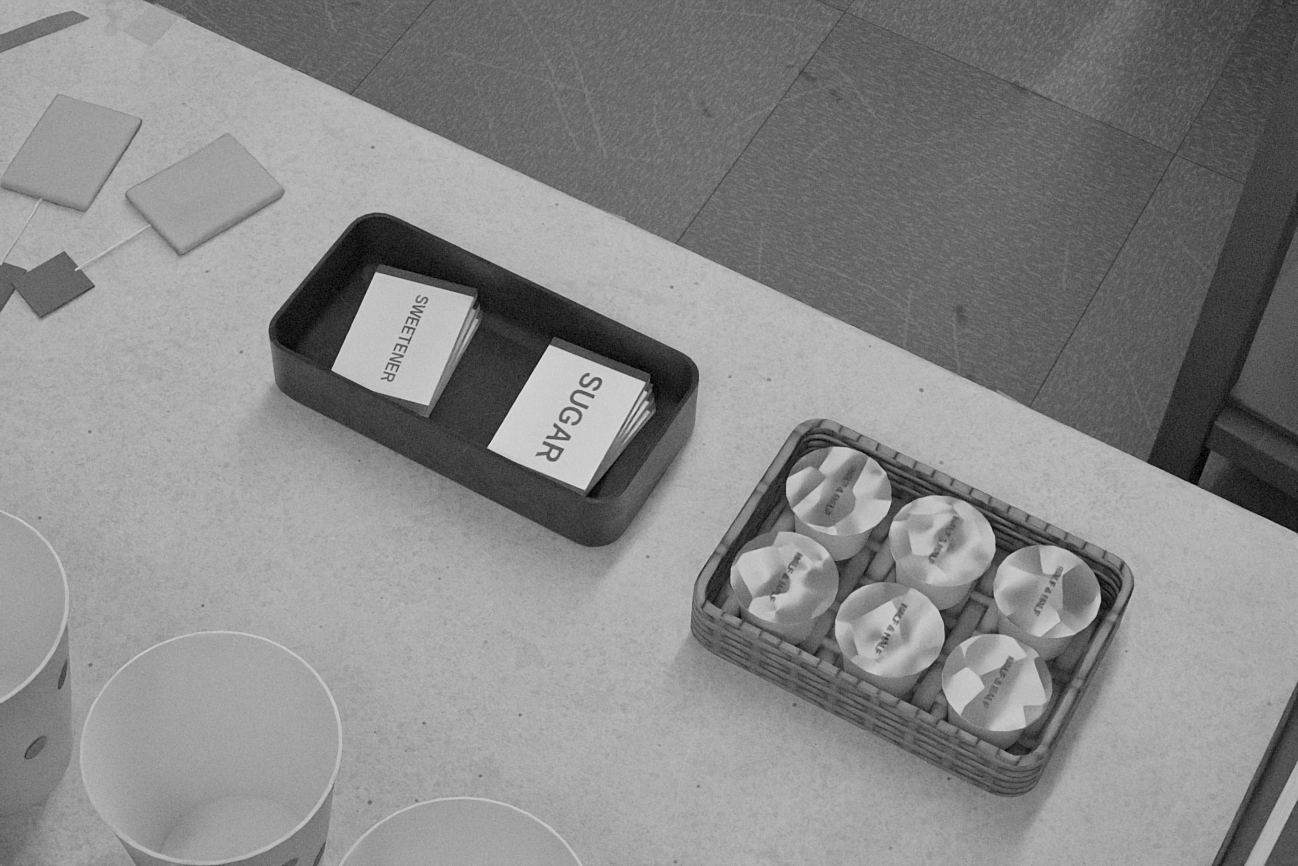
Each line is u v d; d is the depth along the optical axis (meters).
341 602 0.883
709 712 0.863
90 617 0.875
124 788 0.782
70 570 0.886
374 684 0.864
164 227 0.973
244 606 0.881
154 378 0.937
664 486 0.917
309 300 0.932
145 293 0.961
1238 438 1.603
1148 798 0.849
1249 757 0.860
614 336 0.922
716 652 0.869
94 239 0.975
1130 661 0.881
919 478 0.893
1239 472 1.835
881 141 2.012
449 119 2.008
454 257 0.939
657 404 0.933
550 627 0.881
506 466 0.881
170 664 0.773
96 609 0.877
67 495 0.905
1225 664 0.882
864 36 2.081
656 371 0.925
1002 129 2.026
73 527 0.897
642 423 0.926
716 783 0.847
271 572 0.889
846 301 1.915
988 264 1.942
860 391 0.946
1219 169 2.010
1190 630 0.890
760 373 0.949
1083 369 1.885
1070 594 0.862
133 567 0.888
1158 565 0.905
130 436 0.921
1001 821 0.842
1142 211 1.980
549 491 0.878
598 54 2.057
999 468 0.928
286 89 1.025
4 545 0.803
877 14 2.097
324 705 0.763
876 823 0.840
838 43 2.075
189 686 0.784
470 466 0.894
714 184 1.979
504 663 0.871
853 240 1.950
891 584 0.862
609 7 2.089
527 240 0.983
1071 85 2.058
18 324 0.950
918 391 0.947
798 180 1.984
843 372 0.951
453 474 0.905
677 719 0.861
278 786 0.825
